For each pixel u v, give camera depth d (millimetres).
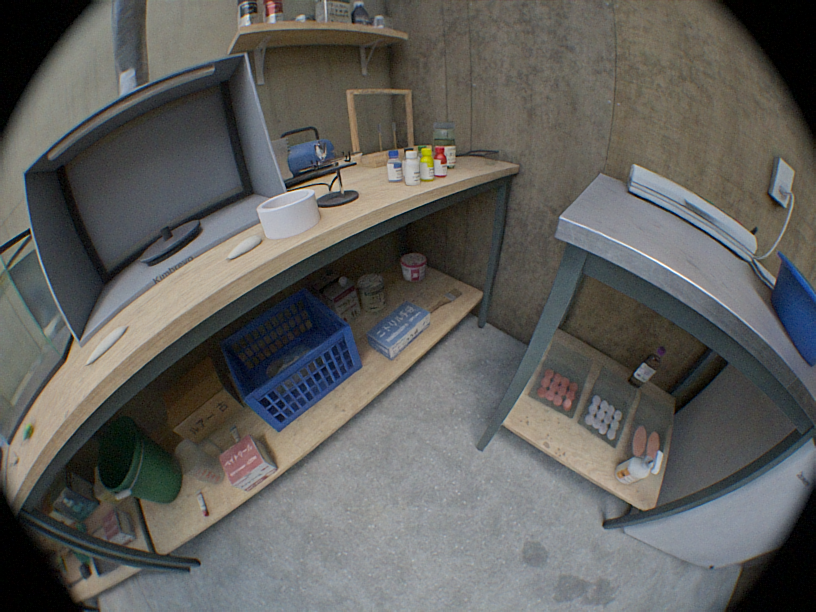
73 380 142
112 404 187
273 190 479
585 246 243
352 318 1066
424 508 683
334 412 766
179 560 330
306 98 656
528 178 743
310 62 571
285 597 403
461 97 705
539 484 691
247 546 526
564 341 866
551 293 336
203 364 731
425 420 932
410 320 958
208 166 478
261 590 402
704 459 284
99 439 400
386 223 481
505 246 973
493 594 422
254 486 559
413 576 503
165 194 418
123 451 414
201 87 321
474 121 741
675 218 314
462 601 419
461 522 635
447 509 674
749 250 186
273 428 716
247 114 381
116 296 280
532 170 715
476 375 1068
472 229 1045
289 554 536
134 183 330
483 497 692
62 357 158
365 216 399
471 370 1089
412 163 473
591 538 486
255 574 447
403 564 537
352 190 487
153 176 367
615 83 346
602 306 775
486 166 678
